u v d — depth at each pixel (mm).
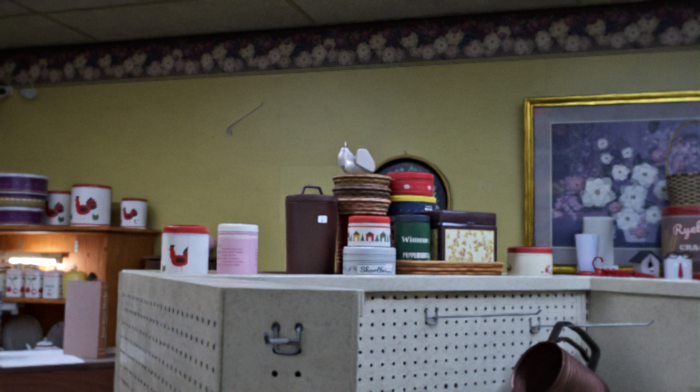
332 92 3629
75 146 4039
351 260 1565
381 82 3560
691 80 3158
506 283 1604
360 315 834
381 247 1561
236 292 836
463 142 3422
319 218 1632
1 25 3800
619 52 3251
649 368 1582
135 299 1288
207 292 882
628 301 1642
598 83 3268
